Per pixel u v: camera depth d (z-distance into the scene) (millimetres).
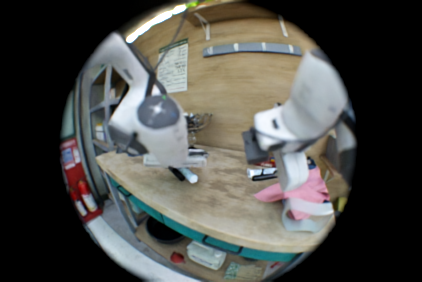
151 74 233
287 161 224
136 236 845
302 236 190
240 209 324
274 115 205
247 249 305
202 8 421
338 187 495
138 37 919
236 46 588
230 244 329
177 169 446
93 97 55
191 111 862
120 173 486
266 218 280
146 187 412
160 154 238
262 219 279
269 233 231
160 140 194
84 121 1026
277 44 481
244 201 355
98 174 1283
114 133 203
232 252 285
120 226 1020
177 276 230
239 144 771
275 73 564
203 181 466
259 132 190
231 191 406
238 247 319
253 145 253
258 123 213
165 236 888
